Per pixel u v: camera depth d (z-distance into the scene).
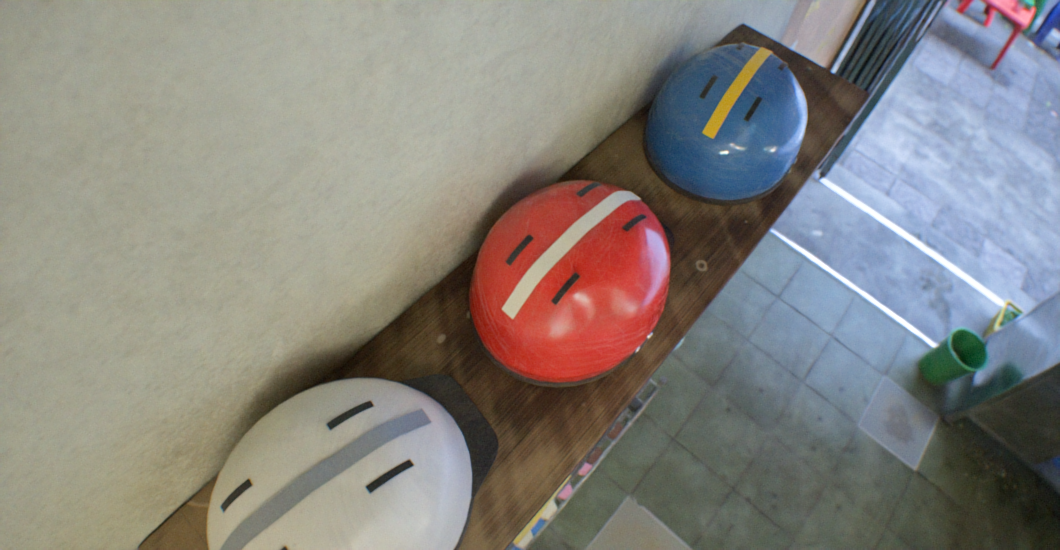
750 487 2.054
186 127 0.294
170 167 0.301
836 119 0.838
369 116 0.404
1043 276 2.613
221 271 0.382
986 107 3.329
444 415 0.512
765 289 2.527
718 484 2.059
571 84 0.619
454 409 0.560
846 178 2.916
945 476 2.066
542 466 0.551
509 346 0.554
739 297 2.501
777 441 2.150
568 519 1.984
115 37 0.233
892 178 2.933
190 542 0.497
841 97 0.868
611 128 0.799
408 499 0.425
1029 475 2.051
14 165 0.227
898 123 3.182
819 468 2.093
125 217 0.295
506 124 0.564
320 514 0.399
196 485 0.521
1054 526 1.916
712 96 0.672
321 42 0.331
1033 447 1.877
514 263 0.537
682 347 2.363
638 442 2.141
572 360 0.547
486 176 0.599
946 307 2.497
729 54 0.705
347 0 0.326
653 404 2.225
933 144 3.100
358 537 0.398
